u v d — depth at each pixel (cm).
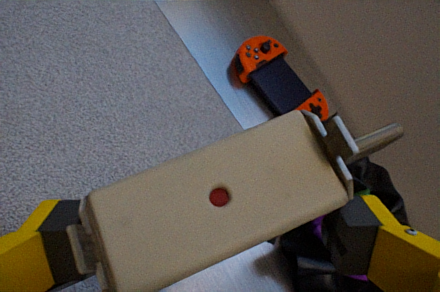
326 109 48.4
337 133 7.8
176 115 39.7
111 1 41.9
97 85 37.0
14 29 35.4
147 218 8.0
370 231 8.6
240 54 45.7
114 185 8.3
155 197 8.2
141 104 38.3
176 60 42.9
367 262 9.0
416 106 44.9
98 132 35.0
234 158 8.5
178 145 38.3
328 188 8.4
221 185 8.3
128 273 7.6
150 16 43.9
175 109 39.9
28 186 30.5
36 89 34.0
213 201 8.4
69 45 37.4
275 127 8.9
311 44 54.8
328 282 36.6
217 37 48.7
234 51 49.1
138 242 7.8
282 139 8.8
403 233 8.2
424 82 42.9
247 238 7.9
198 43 46.8
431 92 42.7
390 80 46.4
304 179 8.4
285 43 54.6
